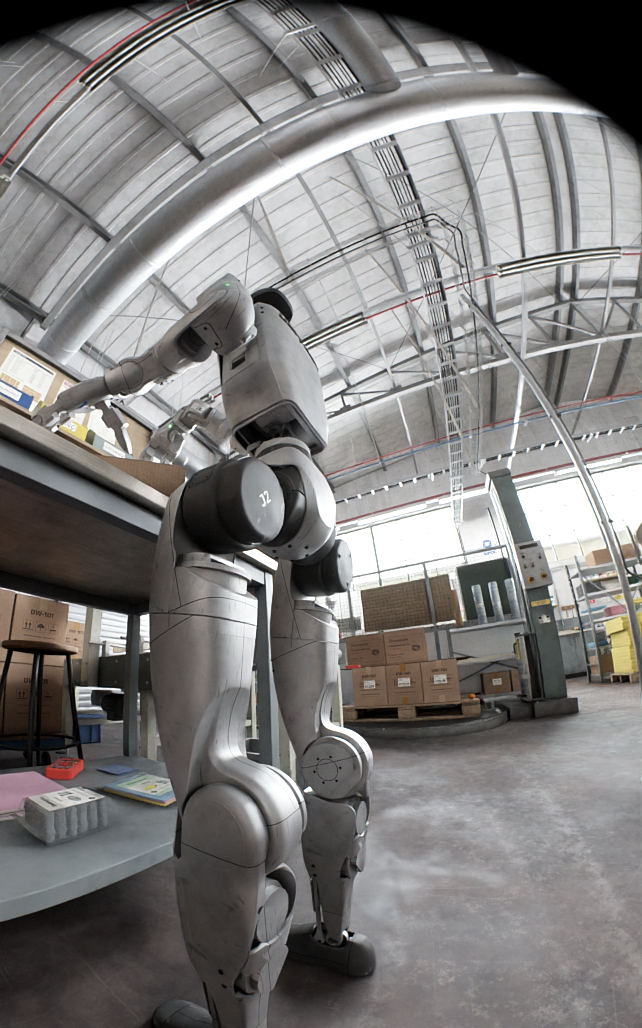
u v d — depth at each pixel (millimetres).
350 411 5176
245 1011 155
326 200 2341
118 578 916
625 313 2136
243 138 1321
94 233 2482
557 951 179
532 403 5454
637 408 3843
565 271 2383
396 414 6125
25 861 319
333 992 249
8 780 596
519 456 5757
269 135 694
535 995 128
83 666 1485
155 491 542
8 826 409
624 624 2302
